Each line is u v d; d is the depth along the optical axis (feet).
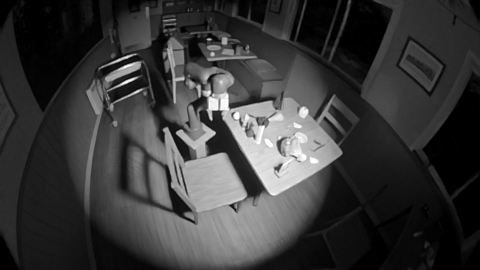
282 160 3.178
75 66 3.758
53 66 2.306
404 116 3.177
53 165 2.238
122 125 6.236
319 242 4.059
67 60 3.106
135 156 5.342
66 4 1.976
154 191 4.617
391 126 3.681
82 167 3.857
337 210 4.879
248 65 8.226
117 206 3.913
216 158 4.148
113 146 5.409
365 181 4.877
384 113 3.852
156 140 6.018
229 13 11.698
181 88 8.641
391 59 3.113
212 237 3.983
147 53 12.095
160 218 4.066
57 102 2.732
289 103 4.578
